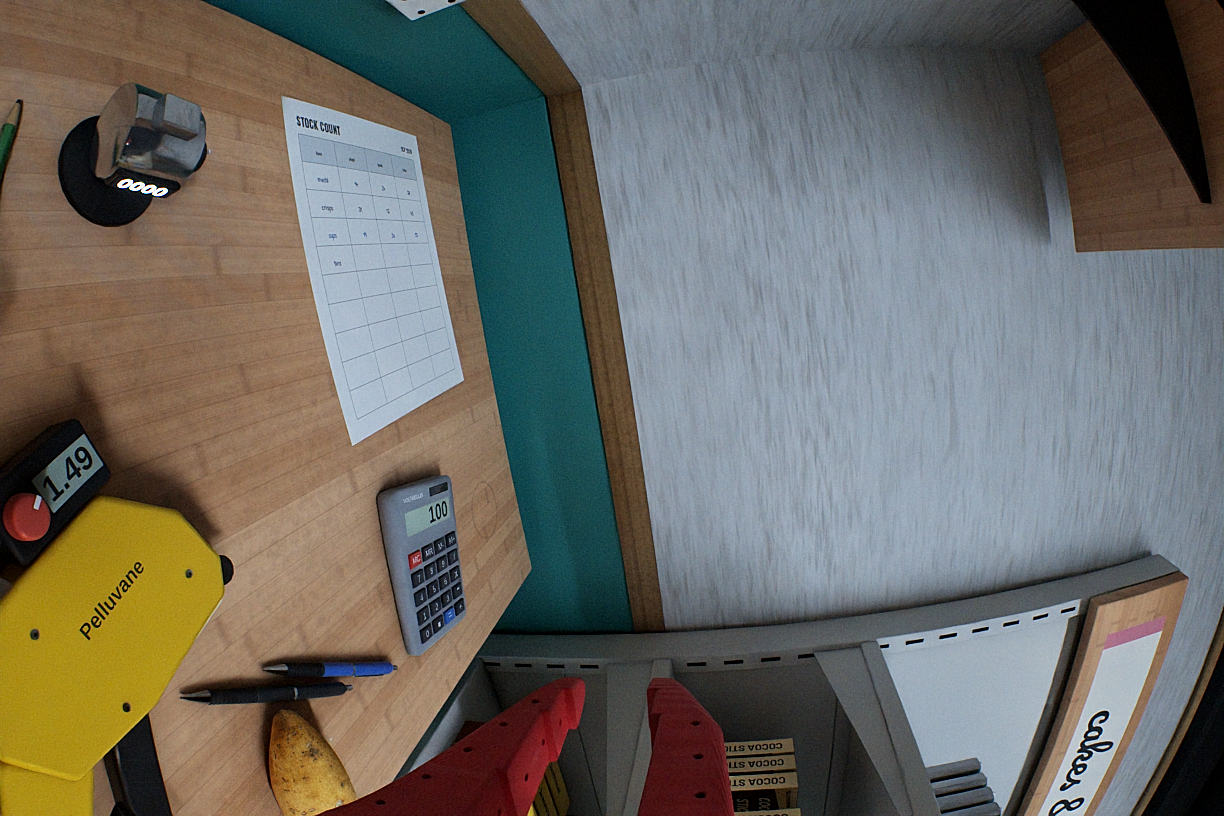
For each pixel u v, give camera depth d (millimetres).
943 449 618
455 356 582
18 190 142
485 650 765
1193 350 488
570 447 720
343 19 343
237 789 225
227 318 282
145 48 198
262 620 281
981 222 542
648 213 629
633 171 620
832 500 665
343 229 400
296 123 339
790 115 564
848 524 667
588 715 753
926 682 632
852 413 634
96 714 140
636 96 596
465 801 71
